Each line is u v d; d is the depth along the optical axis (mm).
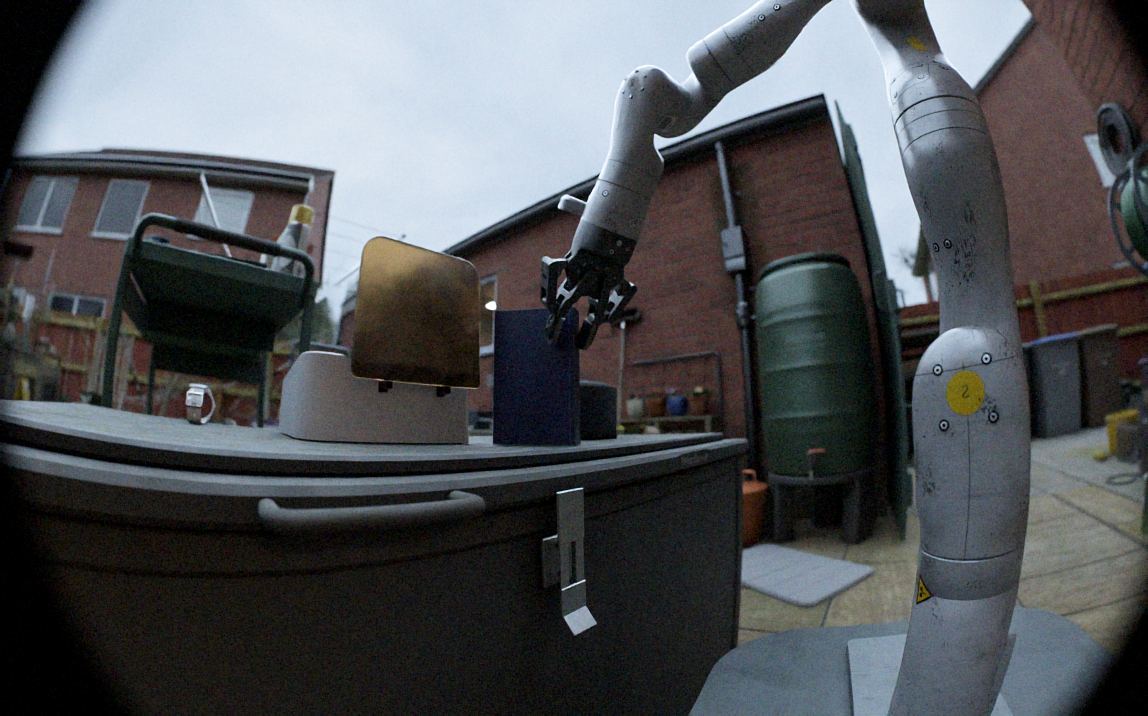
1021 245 4082
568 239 3469
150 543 117
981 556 168
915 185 262
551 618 358
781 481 1672
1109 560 422
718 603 677
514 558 339
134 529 112
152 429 211
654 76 410
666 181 2940
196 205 5043
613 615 433
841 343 1581
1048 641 171
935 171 235
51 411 124
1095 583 391
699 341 2611
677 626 548
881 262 1529
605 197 465
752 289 2425
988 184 208
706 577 643
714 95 417
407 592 253
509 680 301
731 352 2468
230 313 944
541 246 3666
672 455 563
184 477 149
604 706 390
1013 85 3939
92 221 3500
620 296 551
